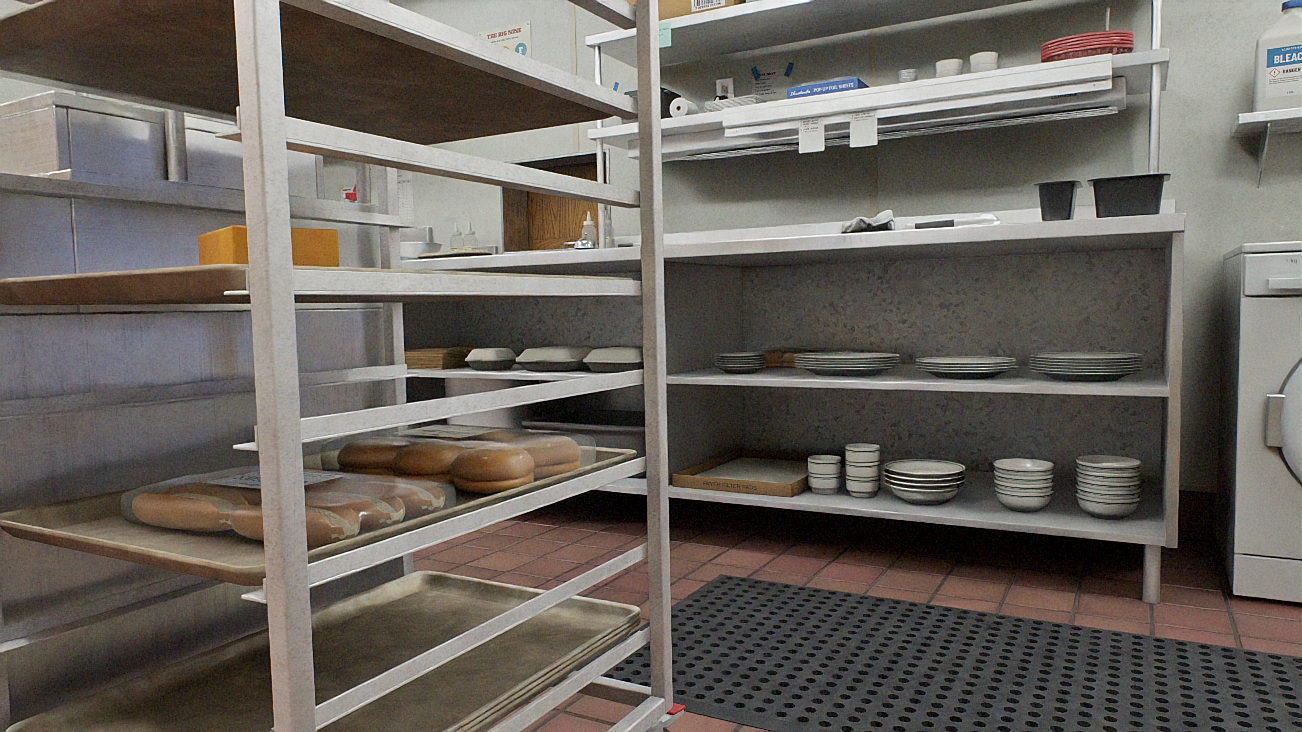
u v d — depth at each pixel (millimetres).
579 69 3523
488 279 963
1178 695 1580
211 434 1256
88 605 1069
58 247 1075
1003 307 2795
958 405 2886
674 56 3186
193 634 1237
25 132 1146
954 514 2298
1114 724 1478
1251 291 2018
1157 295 2585
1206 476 2574
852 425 3066
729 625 1974
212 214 1252
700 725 1526
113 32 835
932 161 2884
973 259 2829
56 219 1072
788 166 3127
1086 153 2663
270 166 692
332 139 775
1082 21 2642
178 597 1139
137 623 1167
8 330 1029
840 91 2704
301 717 726
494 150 3763
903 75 2610
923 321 2921
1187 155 2537
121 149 1184
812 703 1580
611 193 1182
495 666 1176
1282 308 1995
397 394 1512
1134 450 2645
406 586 1495
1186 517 2603
